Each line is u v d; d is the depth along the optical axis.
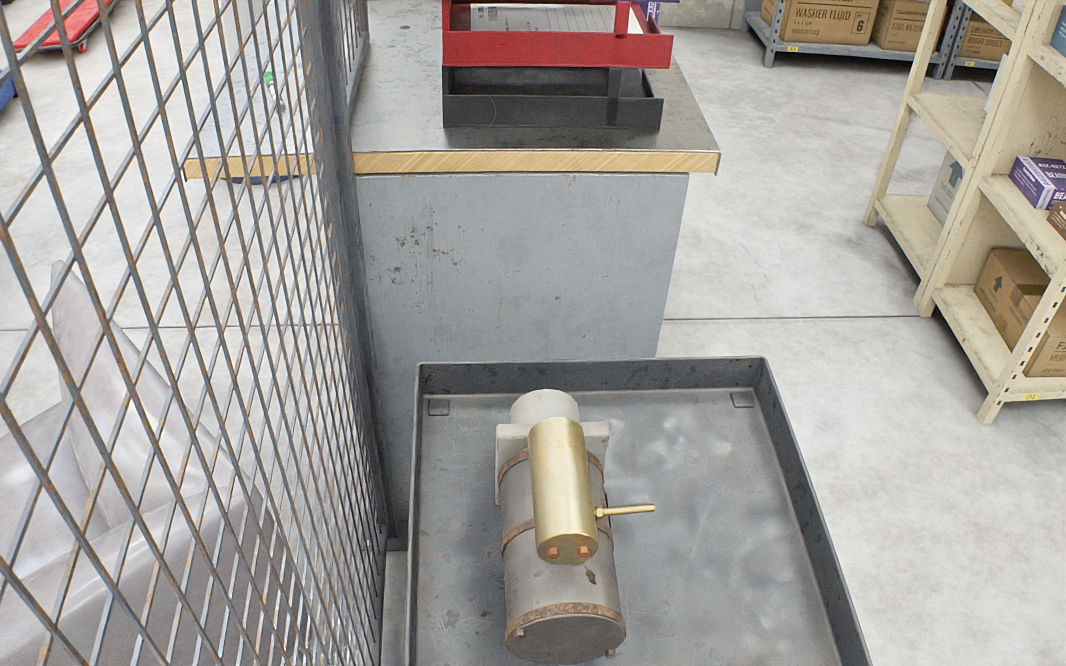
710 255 2.603
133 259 0.441
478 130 1.246
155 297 2.382
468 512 1.025
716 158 1.233
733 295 2.459
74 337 1.239
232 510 1.003
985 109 2.373
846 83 3.644
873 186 2.967
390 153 1.200
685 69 3.647
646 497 1.048
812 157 3.103
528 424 0.951
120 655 0.952
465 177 1.236
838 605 0.891
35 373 2.130
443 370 1.137
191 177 1.203
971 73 3.873
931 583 1.726
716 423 1.144
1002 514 1.864
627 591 0.946
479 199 1.264
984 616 1.657
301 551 1.766
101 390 1.163
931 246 2.489
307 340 0.961
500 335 1.462
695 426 1.140
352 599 1.268
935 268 2.318
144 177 0.459
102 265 2.491
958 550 1.790
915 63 2.360
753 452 1.106
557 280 1.383
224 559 1.023
